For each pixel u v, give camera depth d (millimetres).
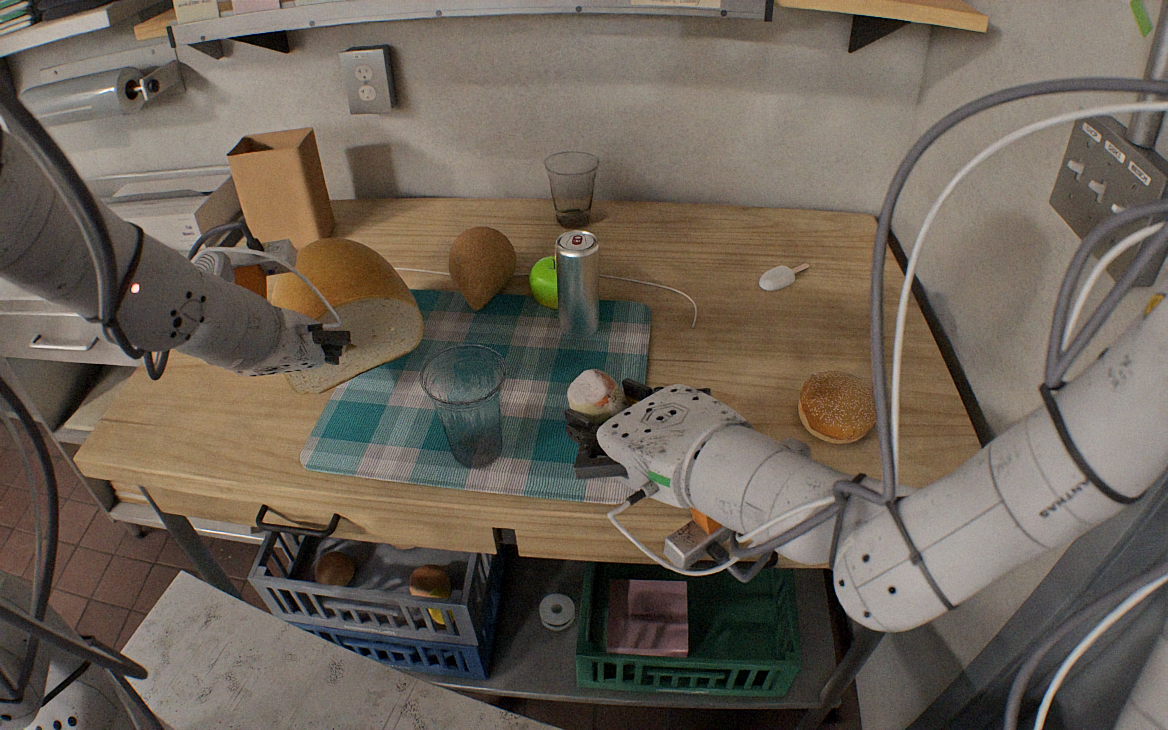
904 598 340
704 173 1262
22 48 844
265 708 607
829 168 1228
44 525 1733
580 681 1206
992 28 817
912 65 1079
